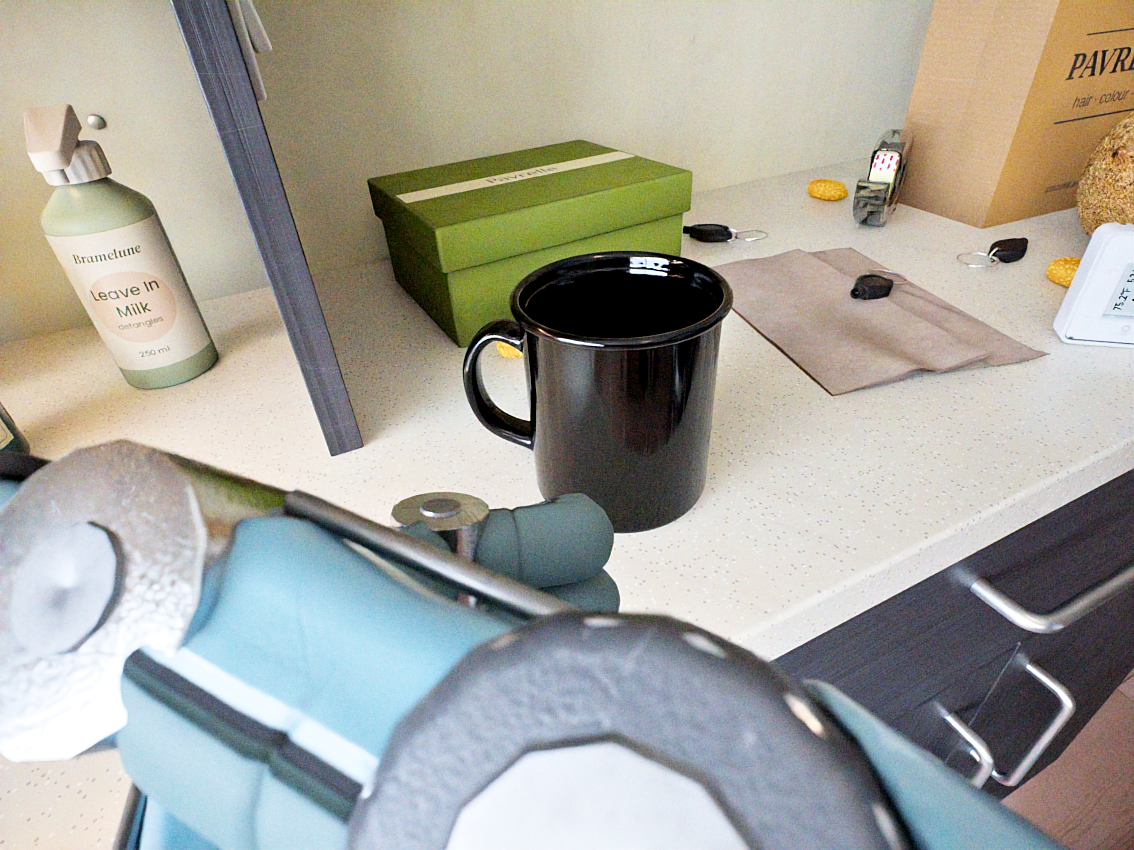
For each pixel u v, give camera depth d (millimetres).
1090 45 481
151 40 421
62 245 344
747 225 590
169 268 379
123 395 397
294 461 330
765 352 394
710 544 264
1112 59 498
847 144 750
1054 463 293
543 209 396
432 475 313
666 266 273
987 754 450
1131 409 323
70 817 190
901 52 715
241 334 461
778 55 648
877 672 345
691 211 635
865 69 705
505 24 521
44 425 374
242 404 380
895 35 699
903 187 610
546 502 107
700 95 632
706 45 608
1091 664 628
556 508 103
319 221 536
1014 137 503
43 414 384
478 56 525
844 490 287
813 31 652
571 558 101
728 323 429
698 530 271
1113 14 474
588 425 237
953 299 438
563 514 102
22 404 396
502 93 548
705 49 610
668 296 277
